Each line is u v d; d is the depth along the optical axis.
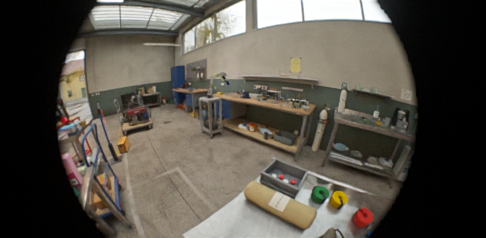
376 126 1.023
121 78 4.222
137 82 4.874
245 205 0.441
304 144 2.280
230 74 3.375
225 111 2.838
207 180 1.499
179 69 5.077
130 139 2.340
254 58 2.729
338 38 1.440
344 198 0.352
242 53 2.924
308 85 2.062
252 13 2.426
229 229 0.333
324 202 0.396
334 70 1.660
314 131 2.155
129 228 0.636
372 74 1.210
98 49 2.995
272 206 0.369
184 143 2.407
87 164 0.499
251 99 2.369
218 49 3.477
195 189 1.329
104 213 0.550
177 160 1.858
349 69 1.472
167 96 6.272
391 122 1.031
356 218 0.251
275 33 2.207
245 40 2.758
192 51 4.534
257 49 2.610
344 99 1.532
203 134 2.843
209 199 1.203
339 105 1.622
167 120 3.701
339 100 1.716
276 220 0.360
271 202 0.379
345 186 0.396
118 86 4.197
